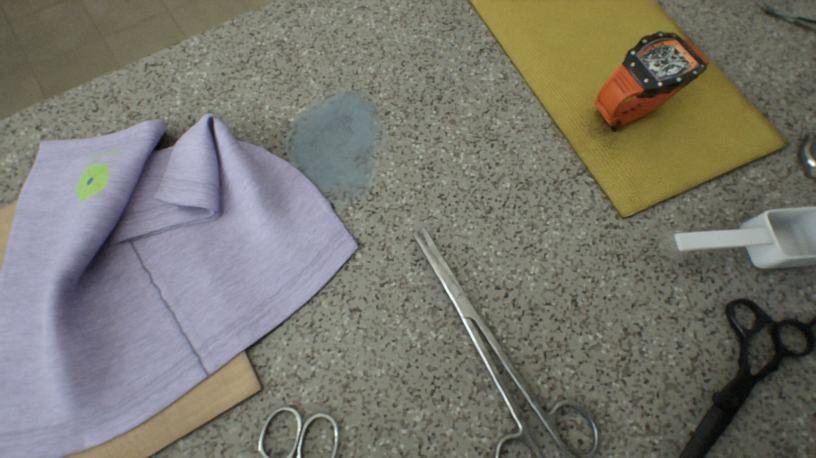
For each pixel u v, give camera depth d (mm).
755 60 382
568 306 295
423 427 264
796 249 312
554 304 295
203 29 1577
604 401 272
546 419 263
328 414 264
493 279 301
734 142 344
